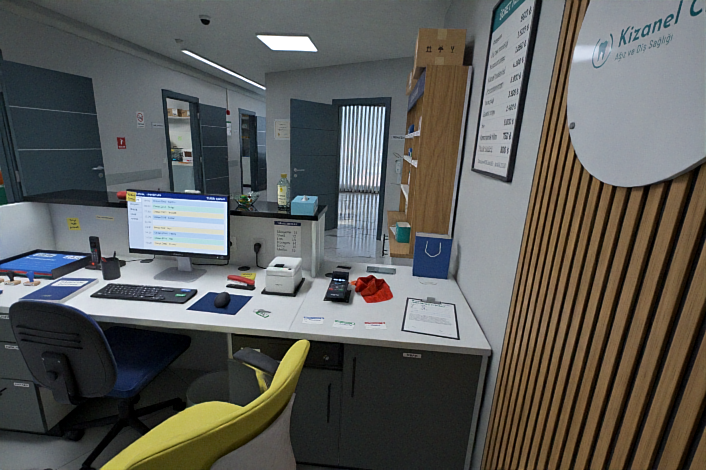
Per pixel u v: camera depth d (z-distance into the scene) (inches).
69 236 81.04
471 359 52.48
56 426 66.14
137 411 68.01
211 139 264.19
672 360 20.80
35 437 66.43
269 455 32.24
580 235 31.07
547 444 34.19
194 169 259.04
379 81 194.45
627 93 25.59
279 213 71.05
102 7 131.56
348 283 69.06
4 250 70.67
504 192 52.02
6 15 121.62
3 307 56.32
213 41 171.42
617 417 25.06
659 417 21.44
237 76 260.22
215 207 68.51
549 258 36.31
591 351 28.42
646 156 23.33
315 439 58.68
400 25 134.52
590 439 27.79
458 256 78.00
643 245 23.67
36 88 129.65
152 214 69.71
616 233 26.58
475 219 66.47
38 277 67.30
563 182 34.57
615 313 26.38
